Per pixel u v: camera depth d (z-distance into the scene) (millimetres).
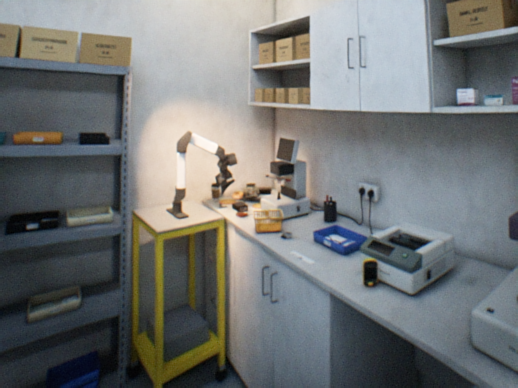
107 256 1965
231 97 2682
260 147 2755
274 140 2841
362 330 1346
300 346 1380
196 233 2330
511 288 972
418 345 927
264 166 2747
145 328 2003
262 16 2967
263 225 1929
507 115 1392
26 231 1570
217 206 2263
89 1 2176
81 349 1783
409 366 1477
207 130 2523
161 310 1659
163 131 2332
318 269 1414
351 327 1316
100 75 2147
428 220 1626
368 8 1711
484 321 856
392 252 1282
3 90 1795
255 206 2282
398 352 1449
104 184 2042
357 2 1783
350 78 1756
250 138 2718
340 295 1218
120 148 1869
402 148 1825
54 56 1778
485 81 1482
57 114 1952
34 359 1655
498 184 1375
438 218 1584
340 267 1426
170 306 2122
